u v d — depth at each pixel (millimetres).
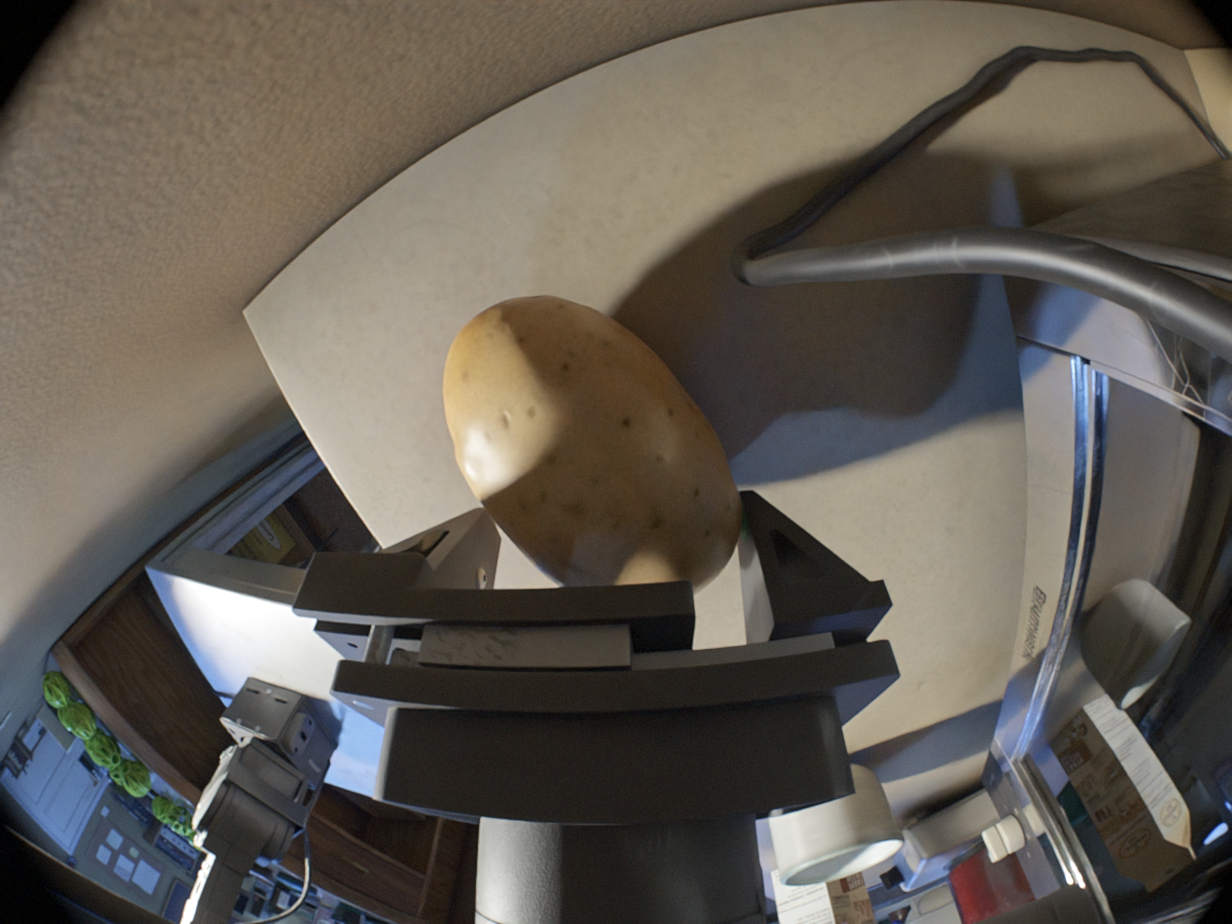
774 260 83
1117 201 77
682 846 55
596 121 113
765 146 116
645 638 83
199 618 309
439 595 82
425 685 68
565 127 114
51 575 135
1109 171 102
